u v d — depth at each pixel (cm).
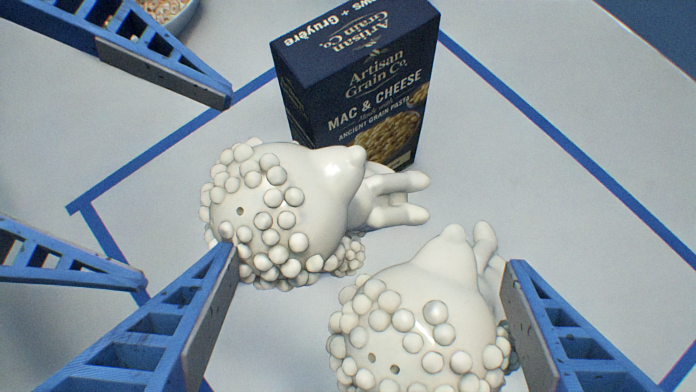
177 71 15.3
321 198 13.9
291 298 46.4
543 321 10.9
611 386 9.7
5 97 56.3
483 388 11.8
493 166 51.3
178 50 15.5
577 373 9.6
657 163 51.2
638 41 57.6
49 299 46.7
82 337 45.2
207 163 52.1
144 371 9.1
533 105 54.2
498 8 59.7
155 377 8.9
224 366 44.1
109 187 51.2
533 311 11.3
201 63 15.6
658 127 52.9
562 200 49.7
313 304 46.2
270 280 14.0
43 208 50.5
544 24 58.7
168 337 10.0
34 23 15.2
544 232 48.4
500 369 12.2
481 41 57.7
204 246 48.5
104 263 13.2
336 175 14.3
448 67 56.3
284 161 14.0
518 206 49.6
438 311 11.4
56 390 8.6
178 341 9.9
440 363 11.2
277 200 13.2
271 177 13.4
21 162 52.7
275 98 55.1
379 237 48.6
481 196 50.1
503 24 58.7
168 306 10.9
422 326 11.6
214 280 11.9
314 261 14.1
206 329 10.9
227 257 12.9
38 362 44.3
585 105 54.1
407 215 19.3
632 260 47.1
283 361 44.2
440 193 50.3
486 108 54.1
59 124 54.5
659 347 43.8
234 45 58.2
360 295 12.4
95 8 15.2
